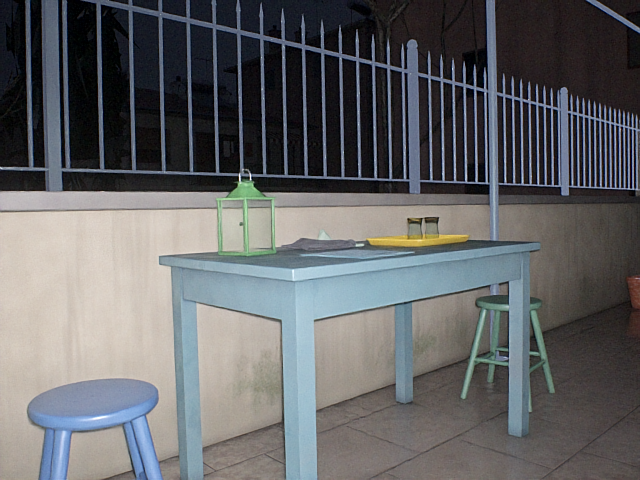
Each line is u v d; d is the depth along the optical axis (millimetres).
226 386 2141
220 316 2118
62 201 1704
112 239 1833
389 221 2754
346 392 2578
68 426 1160
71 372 1750
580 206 4245
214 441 2108
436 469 1861
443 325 3074
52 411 1198
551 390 2592
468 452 1985
